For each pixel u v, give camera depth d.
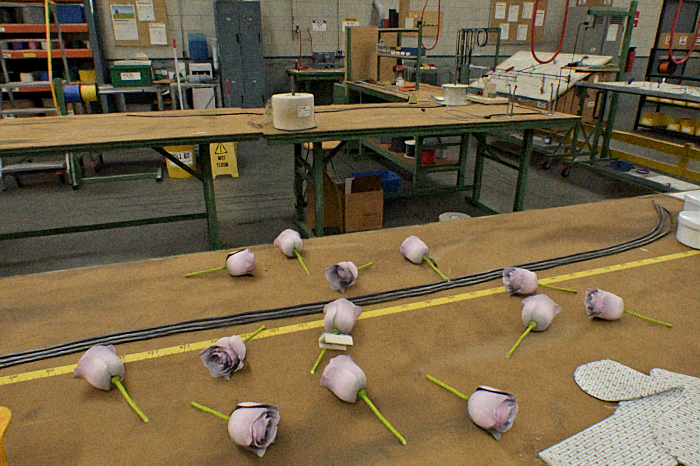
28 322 0.838
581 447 0.583
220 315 0.867
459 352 0.770
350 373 0.644
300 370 0.726
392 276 1.012
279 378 0.709
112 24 6.456
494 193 4.413
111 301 0.908
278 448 0.588
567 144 5.585
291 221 3.715
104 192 4.368
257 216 3.812
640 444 0.586
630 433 0.603
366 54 5.420
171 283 0.976
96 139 2.313
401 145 4.777
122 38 6.557
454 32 8.147
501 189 4.530
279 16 7.140
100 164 5.311
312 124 2.632
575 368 0.733
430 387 0.693
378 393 0.680
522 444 0.595
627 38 4.716
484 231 1.248
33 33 6.206
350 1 7.396
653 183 4.096
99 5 6.337
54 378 0.701
